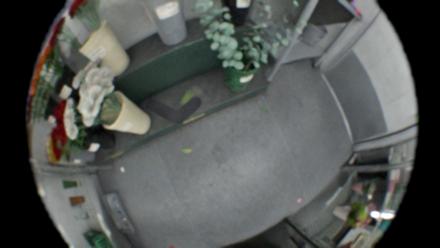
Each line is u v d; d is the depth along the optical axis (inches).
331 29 23.11
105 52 12.58
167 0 10.89
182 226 26.91
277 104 36.32
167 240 24.90
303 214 27.48
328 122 35.29
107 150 25.03
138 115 23.20
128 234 23.45
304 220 26.77
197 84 31.91
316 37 25.73
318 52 30.94
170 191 29.69
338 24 18.61
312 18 24.95
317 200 28.46
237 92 31.48
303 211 27.80
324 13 20.83
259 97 36.72
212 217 28.11
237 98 32.04
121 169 30.16
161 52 20.69
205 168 31.62
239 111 35.52
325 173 30.80
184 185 30.31
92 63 9.99
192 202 29.15
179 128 34.08
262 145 33.28
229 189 30.32
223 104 32.07
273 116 35.35
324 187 29.53
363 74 19.56
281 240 25.13
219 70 33.09
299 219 27.07
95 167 21.87
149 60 20.30
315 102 37.03
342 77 30.45
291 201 29.03
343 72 28.91
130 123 20.72
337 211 17.93
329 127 34.83
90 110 8.70
